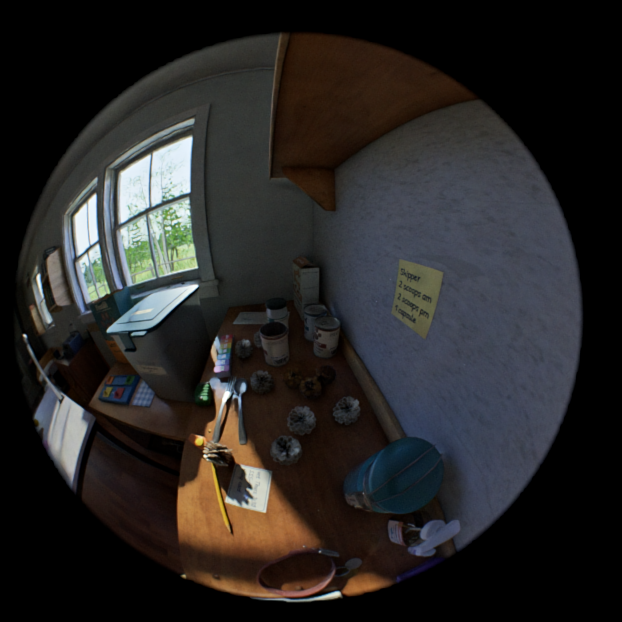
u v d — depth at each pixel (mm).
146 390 510
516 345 51
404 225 194
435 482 66
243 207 601
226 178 512
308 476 200
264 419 313
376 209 249
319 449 250
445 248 134
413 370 215
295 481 192
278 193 595
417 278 193
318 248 670
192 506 108
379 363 319
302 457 236
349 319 461
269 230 676
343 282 471
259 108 316
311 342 553
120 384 464
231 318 714
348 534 83
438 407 152
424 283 181
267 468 214
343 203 370
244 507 136
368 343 364
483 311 95
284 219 661
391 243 237
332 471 206
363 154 215
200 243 626
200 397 321
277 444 234
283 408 340
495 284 76
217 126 337
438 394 156
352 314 437
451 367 140
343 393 368
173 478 501
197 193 504
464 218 92
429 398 173
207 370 437
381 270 282
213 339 906
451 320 142
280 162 307
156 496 307
